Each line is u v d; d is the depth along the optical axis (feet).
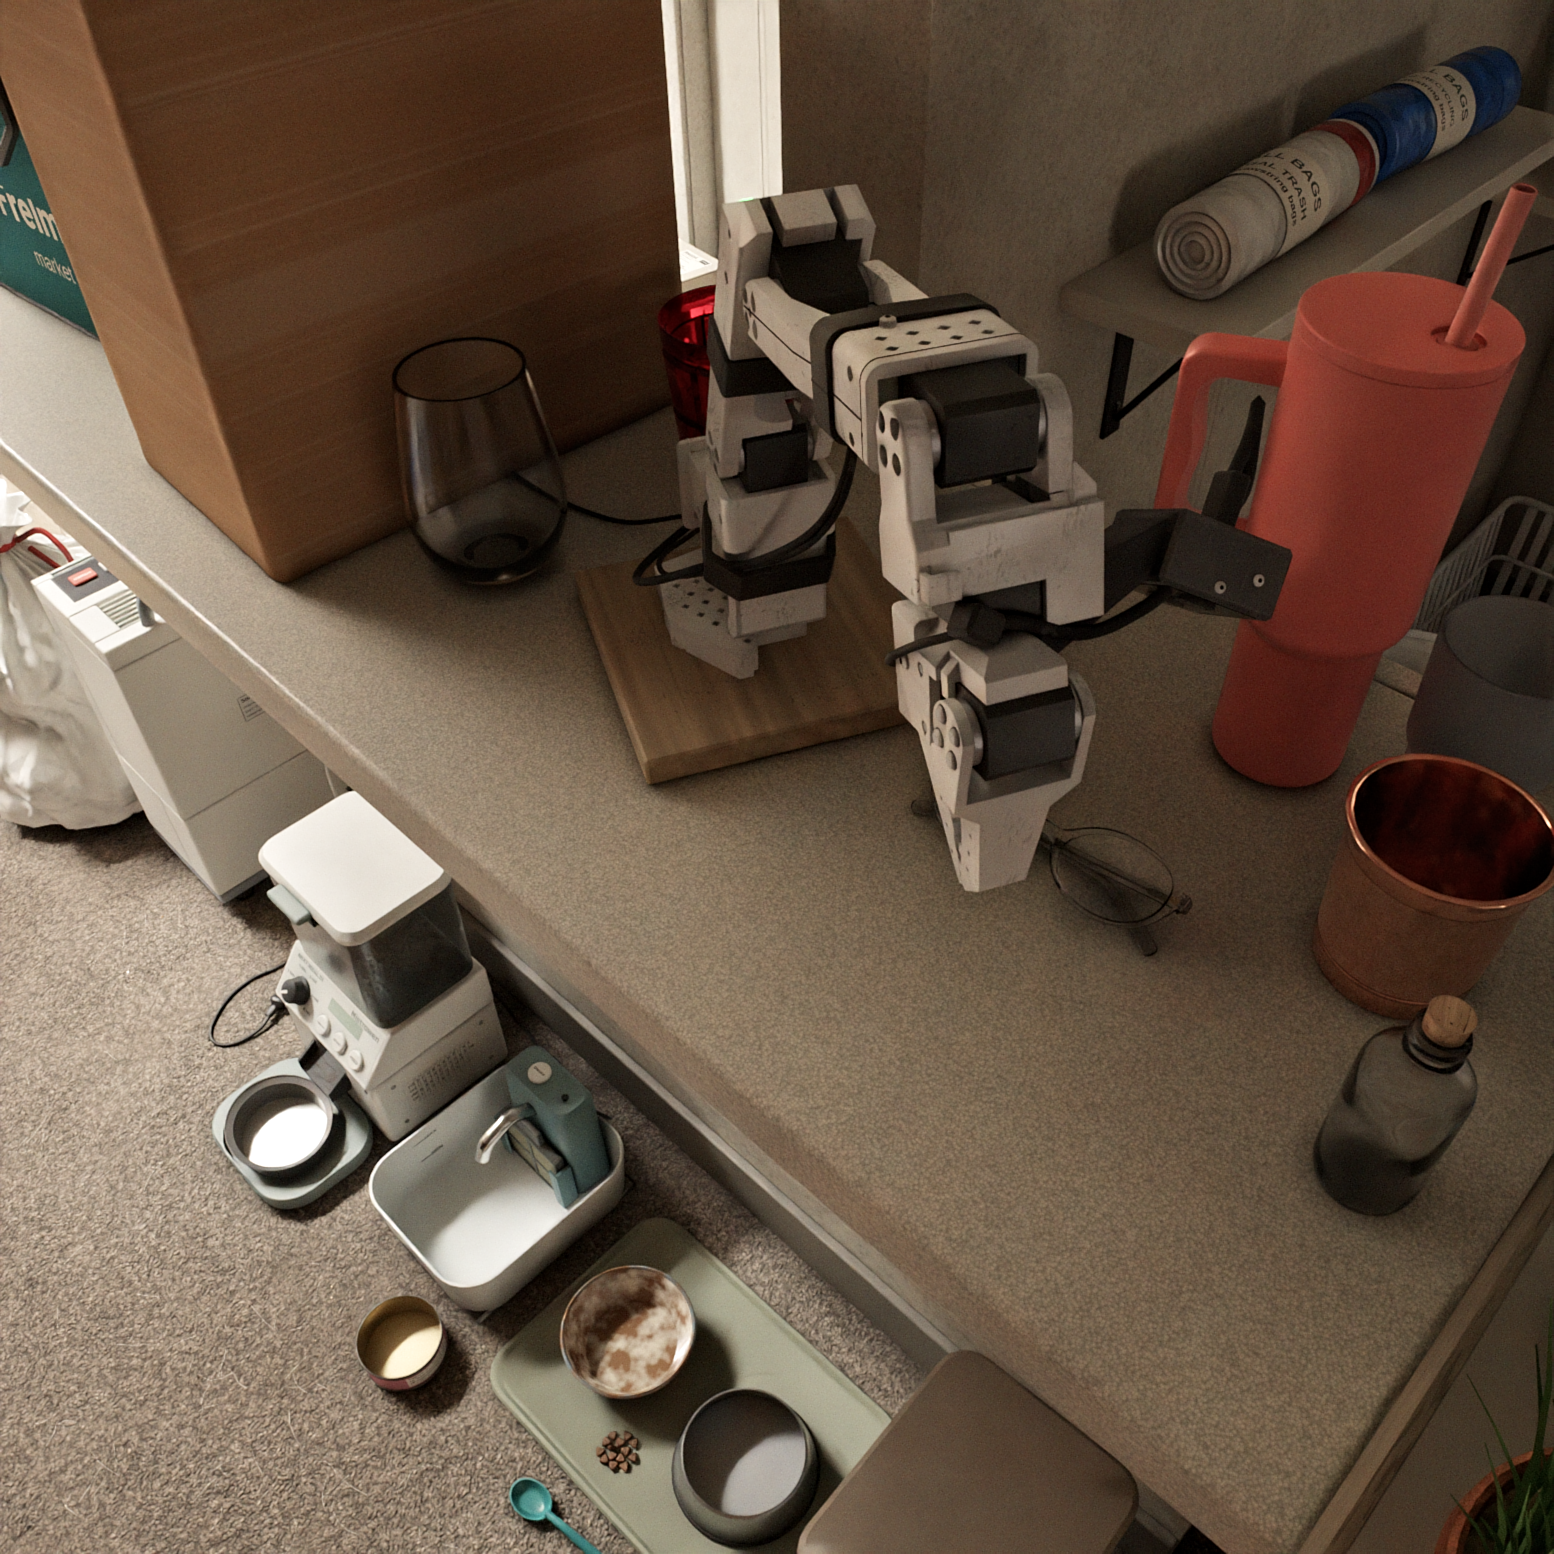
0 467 3.018
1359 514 1.710
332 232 2.237
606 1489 4.192
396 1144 5.079
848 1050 1.783
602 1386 4.360
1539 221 5.193
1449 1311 1.523
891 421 1.224
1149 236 3.094
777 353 1.515
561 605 2.470
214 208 2.085
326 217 2.217
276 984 5.617
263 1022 5.482
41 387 3.100
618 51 2.425
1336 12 3.212
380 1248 4.784
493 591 2.504
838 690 2.208
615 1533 4.109
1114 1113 1.709
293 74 2.059
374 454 2.519
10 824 6.299
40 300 3.364
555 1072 4.692
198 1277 4.712
